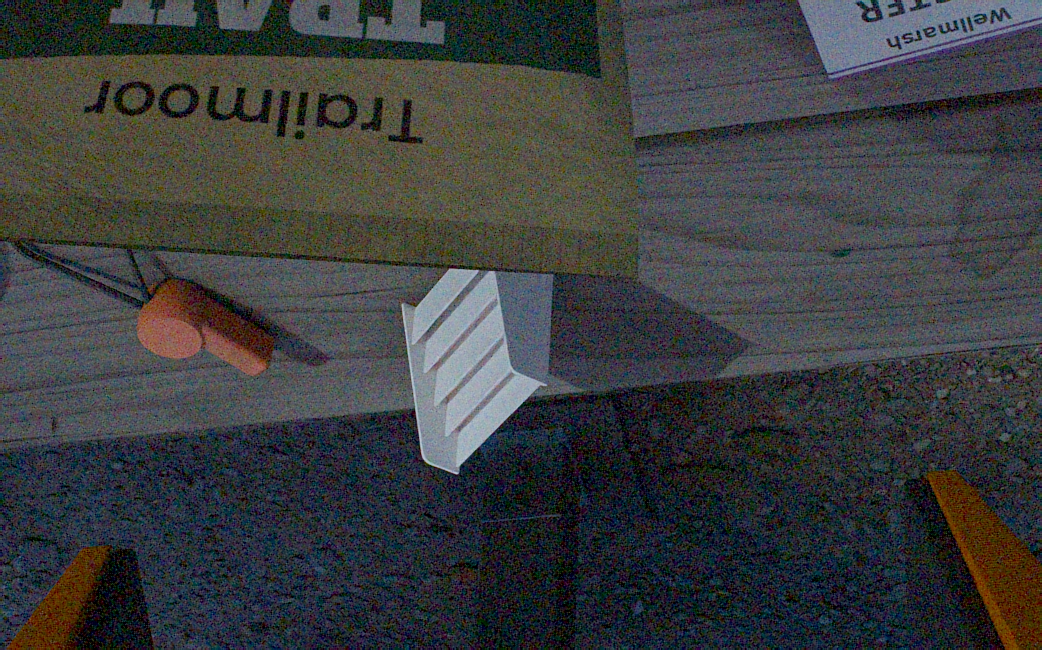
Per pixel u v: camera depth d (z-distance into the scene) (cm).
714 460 212.5
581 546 227.2
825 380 200.0
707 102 60.9
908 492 15.9
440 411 67.5
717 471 213.4
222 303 70.0
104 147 36.6
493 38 38.1
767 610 236.2
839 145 62.1
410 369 67.9
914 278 67.0
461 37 38.0
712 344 70.4
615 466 212.7
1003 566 14.3
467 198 36.2
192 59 37.6
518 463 208.5
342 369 72.7
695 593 234.5
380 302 69.5
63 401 75.3
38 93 37.2
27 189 35.9
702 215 65.0
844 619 237.8
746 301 68.4
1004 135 61.4
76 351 72.7
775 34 58.6
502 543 203.4
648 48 59.3
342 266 68.1
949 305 68.0
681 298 68.5
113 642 15.2
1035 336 69.2
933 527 15.2
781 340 70.1
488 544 203.8
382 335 71.0
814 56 59.2
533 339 63.1
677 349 70.8
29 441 77.5
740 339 70.1
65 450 217.7
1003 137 61.5
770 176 63.4
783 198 64.2
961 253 65.9
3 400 75.4
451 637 245.8
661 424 207.1
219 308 69.4
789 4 57.6
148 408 75.3
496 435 208.8
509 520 204.9
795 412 204.9
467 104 37.3
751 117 61.4
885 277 67.0
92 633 14.9
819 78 59.9
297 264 68.1
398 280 68.5
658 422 206.8
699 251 66.5
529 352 62.6
